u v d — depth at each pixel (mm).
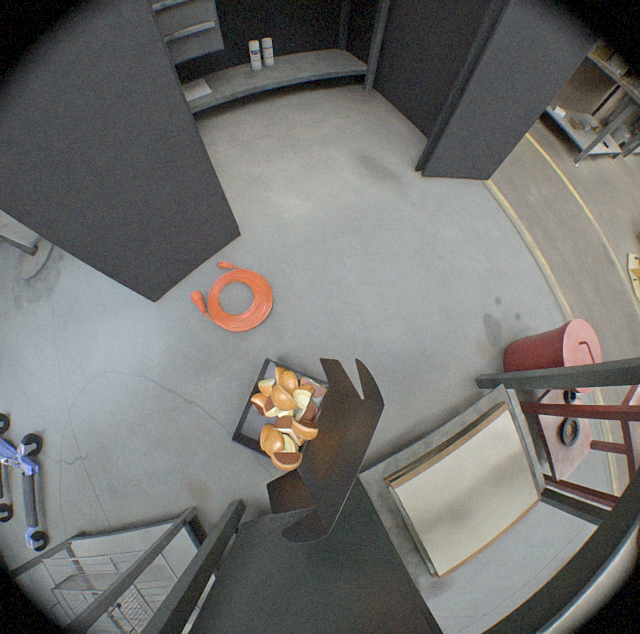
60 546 538
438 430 750
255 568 440
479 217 1175
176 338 965
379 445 901
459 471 674
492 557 766
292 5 933
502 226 1173
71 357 914
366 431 514
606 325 1075
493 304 1057
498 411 721
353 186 1172
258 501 831
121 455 832
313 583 345
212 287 988
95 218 500
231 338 975
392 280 1059
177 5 518
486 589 715
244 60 1235
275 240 1082
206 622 270
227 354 960
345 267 1063
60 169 335
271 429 838
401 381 962
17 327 923
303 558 438
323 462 622
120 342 947
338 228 1108
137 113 377
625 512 121
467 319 1033
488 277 1089
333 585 325
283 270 1049
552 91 579
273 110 1318
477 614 672
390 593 263
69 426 835
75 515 724
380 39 1014
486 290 1072
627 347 1049
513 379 734
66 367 900
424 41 843
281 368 919
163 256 821
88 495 764
